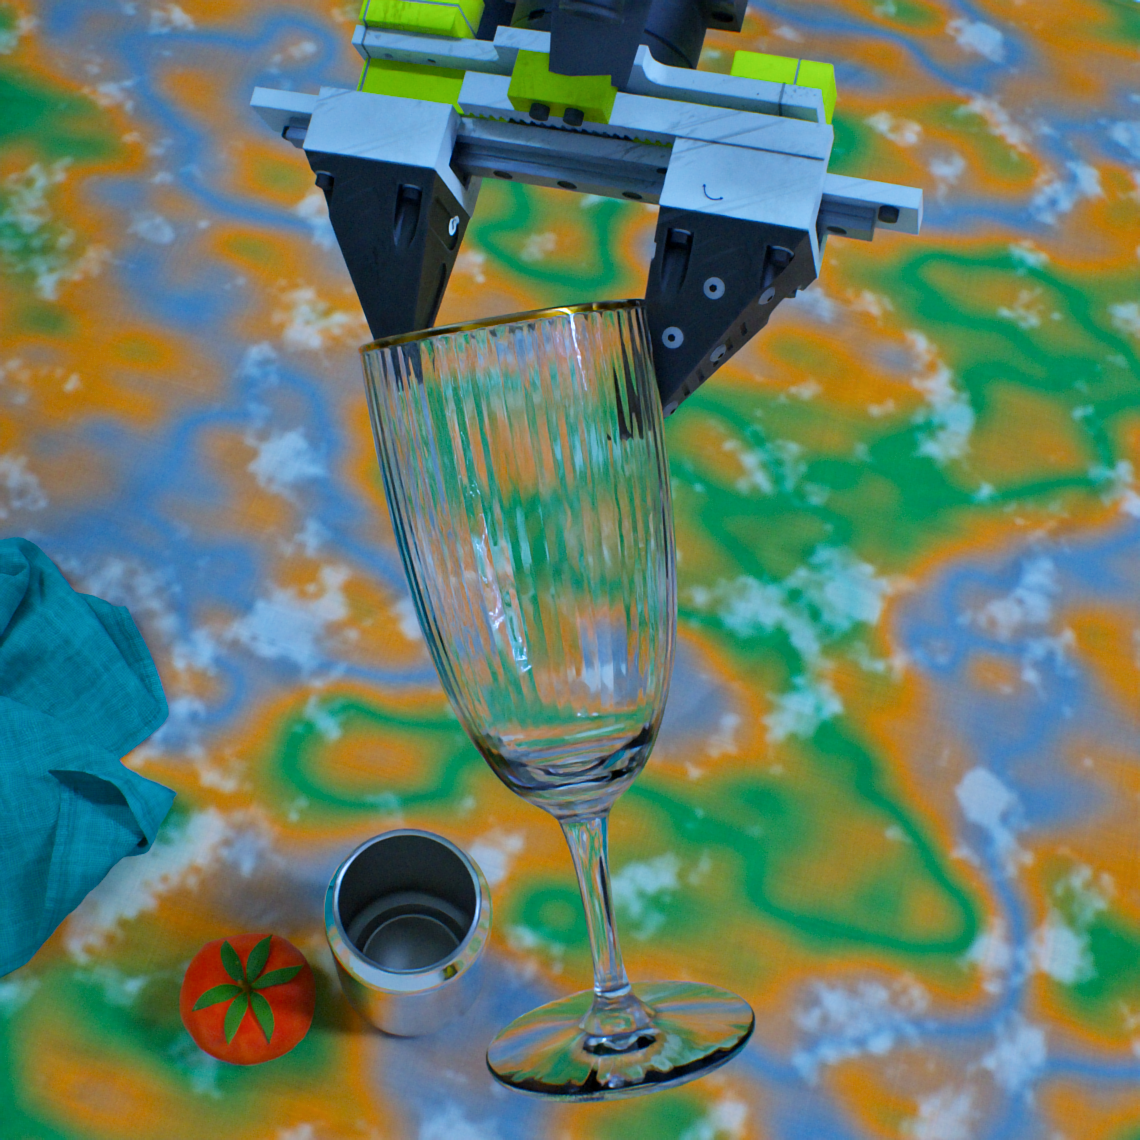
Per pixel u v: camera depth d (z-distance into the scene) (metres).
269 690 0.766
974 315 0.888
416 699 0.769
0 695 0.755
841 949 0.727
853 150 0.935
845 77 0.961
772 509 0.826
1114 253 0.915
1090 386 0.872
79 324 0.850
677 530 0.817
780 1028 0.710
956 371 0.871
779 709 0.778
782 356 0.868
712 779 0.760
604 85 0.435
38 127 0.908
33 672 0.758
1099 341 0.886
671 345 0.444
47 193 0.887
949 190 0.927
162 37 0.943
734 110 0.436
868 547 0.819
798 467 0.838
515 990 0.711
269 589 0.789
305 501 0.812
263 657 0.774
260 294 0.865
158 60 0.935
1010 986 0.724
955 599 0.809
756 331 0.460
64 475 0.810
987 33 0.986
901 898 0.740
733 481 0.832
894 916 0.736
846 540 0.820
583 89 0.436
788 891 0.738
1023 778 0.769
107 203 0.886
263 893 0.723
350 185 0.464
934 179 0.930
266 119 0.493
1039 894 0.744
